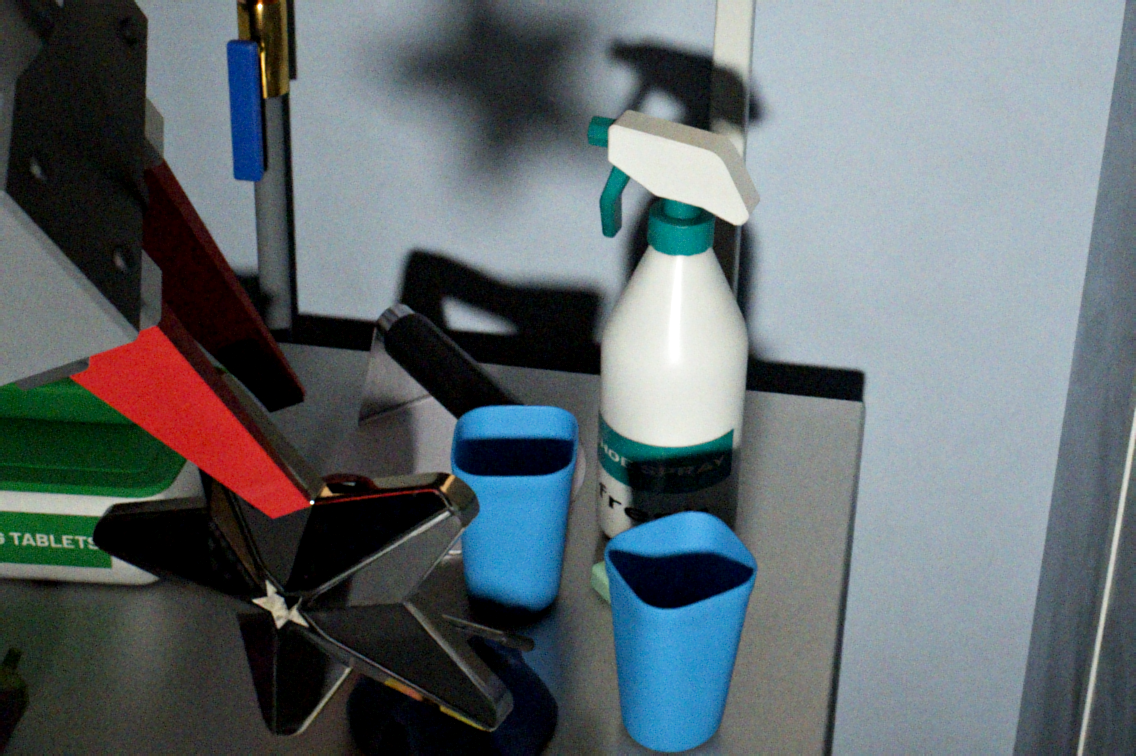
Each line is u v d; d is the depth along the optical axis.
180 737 0.812
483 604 0.899
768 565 0.965
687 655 0.798
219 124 1.160
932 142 1.142
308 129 1.159
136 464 0.886
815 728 0.854
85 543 0.886
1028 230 1.163
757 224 1.170
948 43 1.116
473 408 0.956
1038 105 1.129
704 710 0.822
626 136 0.905
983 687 1.306
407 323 1.021
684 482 0.944
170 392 0.395
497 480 0.859
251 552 0.455
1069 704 1.027
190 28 1.135
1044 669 1.175
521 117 1.149
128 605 0.890
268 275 1.147
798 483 1.038
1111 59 1.115
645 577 0.844
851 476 1.050
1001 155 1.144
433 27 1.128
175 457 0.897
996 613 1.280
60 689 0.833
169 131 1.164
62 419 0.913
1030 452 1.228
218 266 0.430
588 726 0.841
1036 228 1.162
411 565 0.452
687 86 1.135
